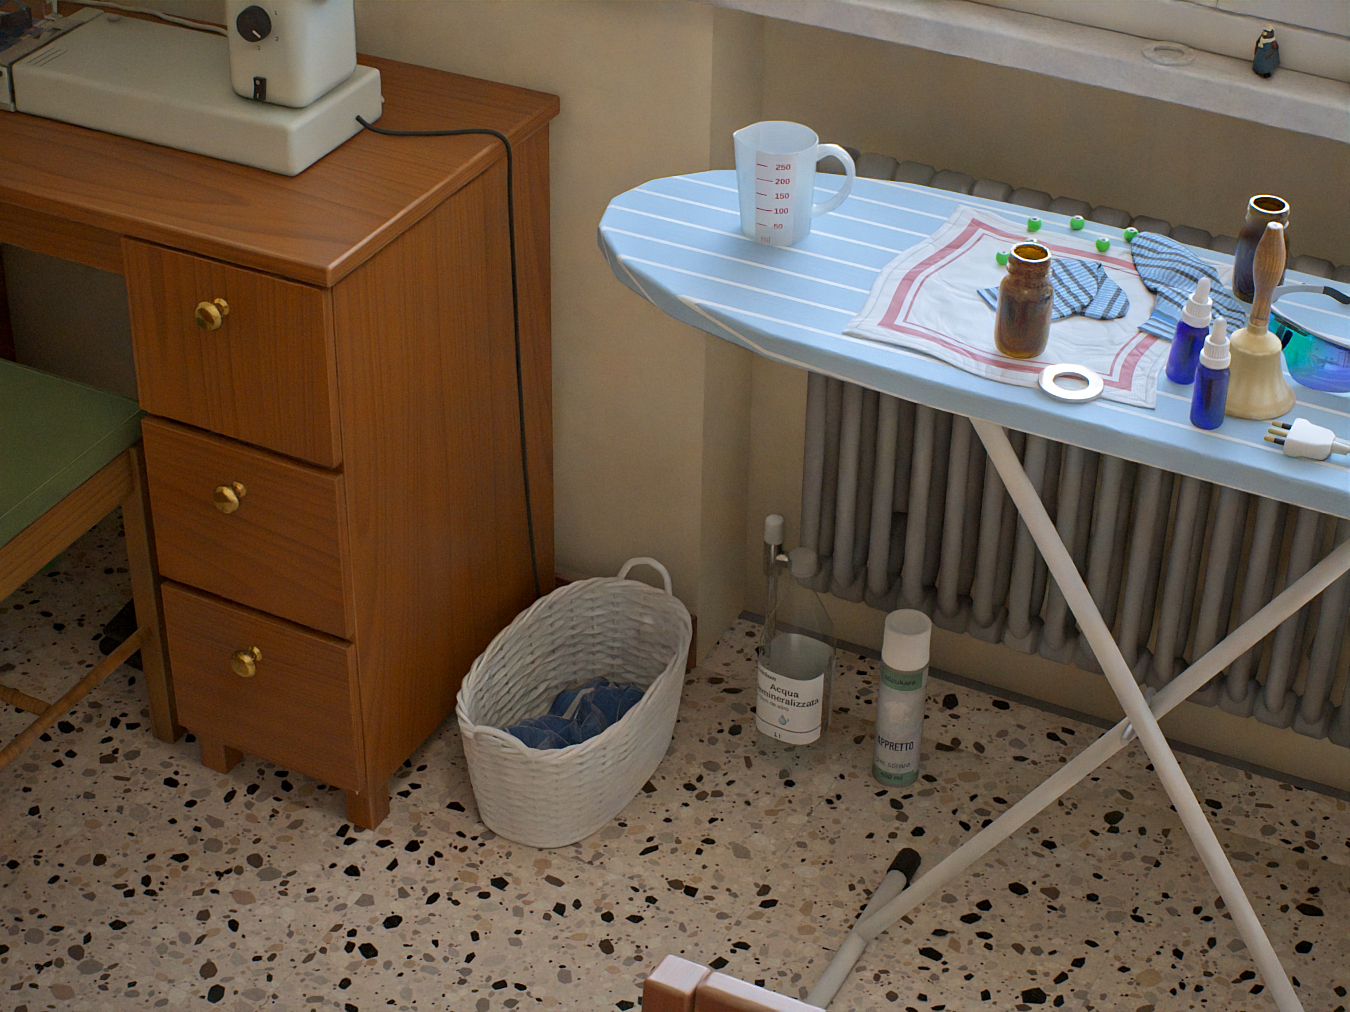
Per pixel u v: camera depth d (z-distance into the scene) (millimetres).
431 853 2805
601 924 2710
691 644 3091
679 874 2783
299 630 2685
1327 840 2840
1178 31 2411
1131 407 1998
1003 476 2209
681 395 2916
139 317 2557
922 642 2810
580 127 2793
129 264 2525
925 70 2712
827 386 2849
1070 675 3029
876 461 2855
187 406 2588
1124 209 2681
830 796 2905
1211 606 2733
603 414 2986
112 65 2667
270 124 2540
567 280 2911
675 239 2237
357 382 2524
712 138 2726
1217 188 2615
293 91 2544
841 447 2868
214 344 2523
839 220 2275
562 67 2764
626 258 2203
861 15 2499
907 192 2329
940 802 2897
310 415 2508
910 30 2482
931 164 2767
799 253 2217
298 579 2639
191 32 2748
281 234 2454
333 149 2617
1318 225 2580
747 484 3115
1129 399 2006
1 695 2754
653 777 2930
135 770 2917
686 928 2707
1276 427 1975
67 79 2644
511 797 2778
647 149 2766
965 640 3078
